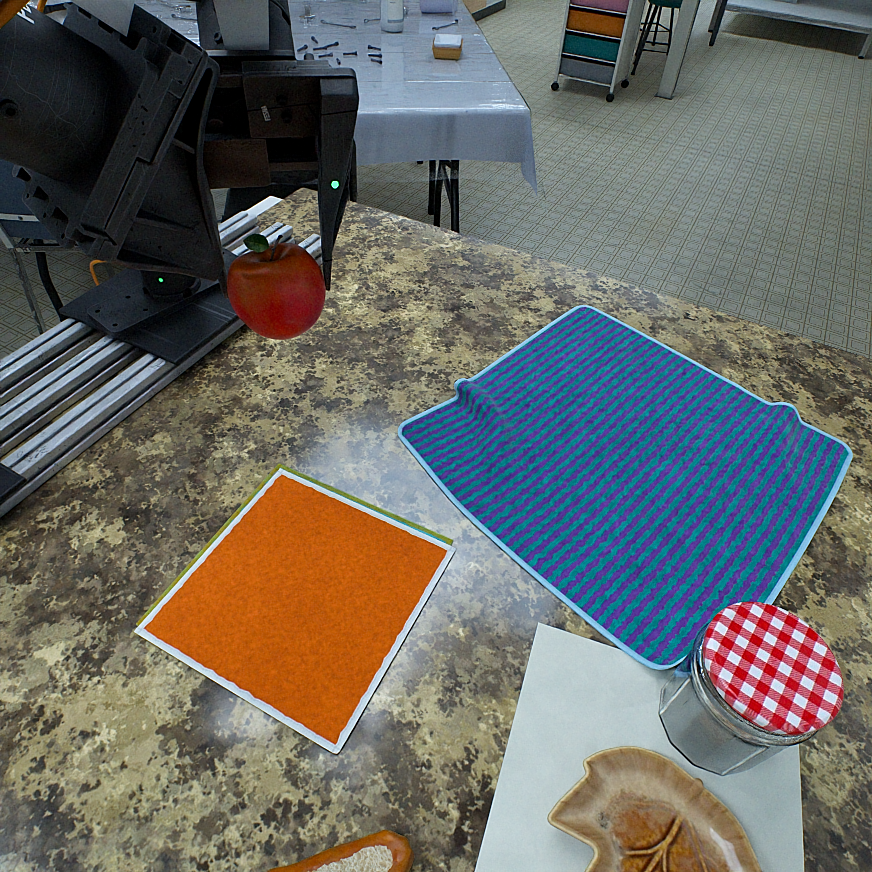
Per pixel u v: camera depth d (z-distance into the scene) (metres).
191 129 0.270
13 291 2.270
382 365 0.736
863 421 0.694
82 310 0.735
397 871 0.371
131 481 0.604
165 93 0.234
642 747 0.447
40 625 0.498
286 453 0.635
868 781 0.434
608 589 0.535
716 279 2.467
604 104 3.852
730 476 0.629
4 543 0.550
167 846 0.396
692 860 0.392
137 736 0.442
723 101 3.981
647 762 0.426
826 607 0.530
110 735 0.442
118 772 0.425
